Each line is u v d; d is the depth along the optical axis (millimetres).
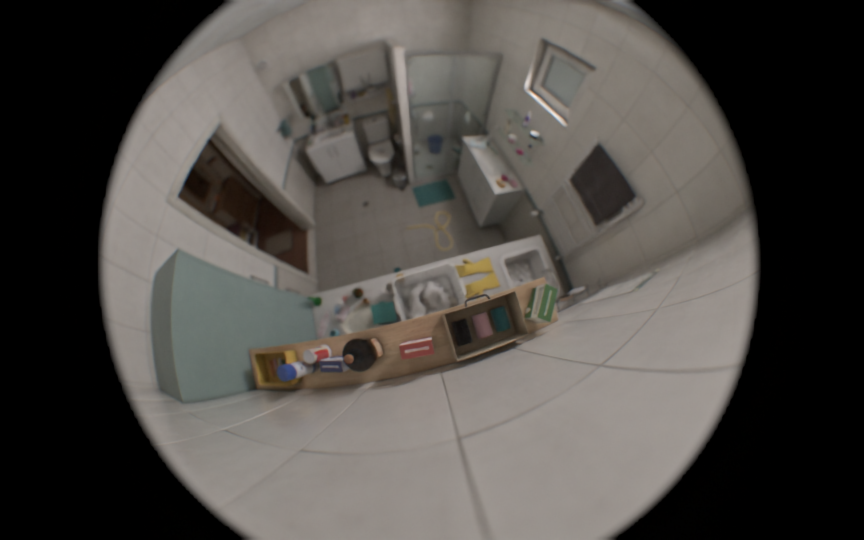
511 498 67
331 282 2362
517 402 234
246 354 593
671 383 64
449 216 2640
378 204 2724
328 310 1372
